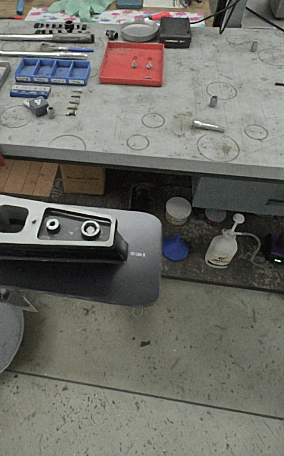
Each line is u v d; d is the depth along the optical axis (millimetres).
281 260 1420
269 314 1446
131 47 1190
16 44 1247
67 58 1162
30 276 611
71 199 1708
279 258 1415
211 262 1418
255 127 911
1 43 1256
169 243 1475
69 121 955
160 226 667
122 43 1184
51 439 1199
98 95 1028
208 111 961
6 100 1029
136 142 890
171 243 1466
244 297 1496
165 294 1517
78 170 1576
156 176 1785
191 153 857
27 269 620
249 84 1036
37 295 1535
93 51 1186
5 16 1600
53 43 1242
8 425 1229
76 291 589
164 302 1494
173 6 1624
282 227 1560
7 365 1258
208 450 1165
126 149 875
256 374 1305
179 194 1703
